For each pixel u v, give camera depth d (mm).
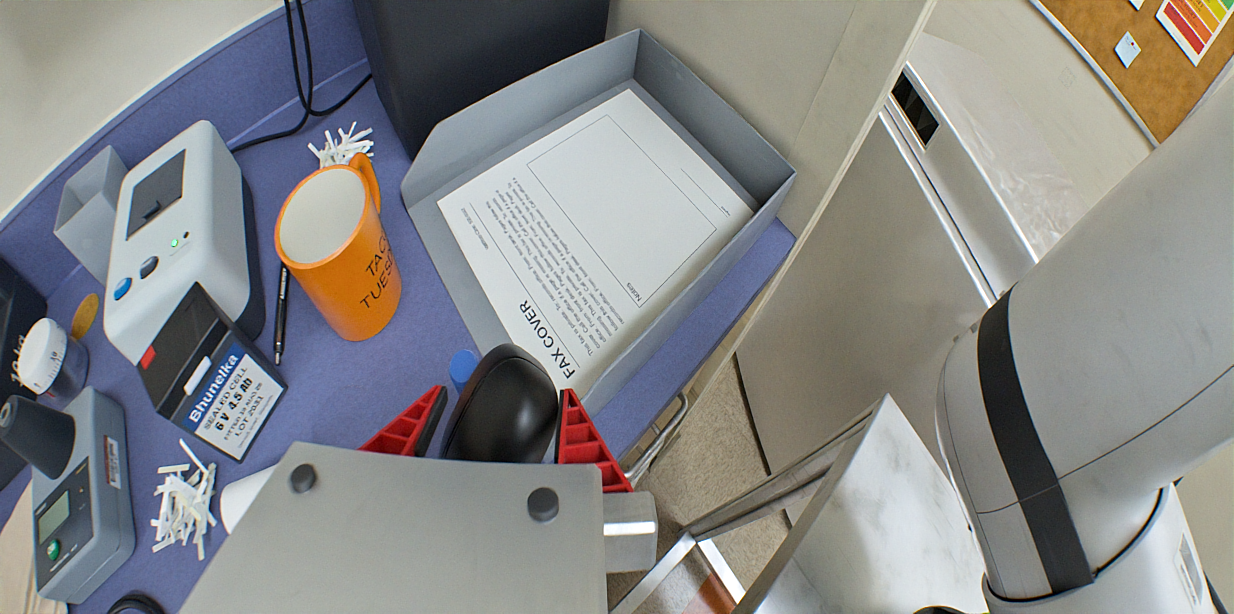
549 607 52
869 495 333
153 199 211
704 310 378
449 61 357
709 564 940
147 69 258
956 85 656
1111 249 107
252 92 370
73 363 183
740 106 436
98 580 131
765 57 385
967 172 533
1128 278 96
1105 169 915
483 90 411
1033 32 993
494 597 52
